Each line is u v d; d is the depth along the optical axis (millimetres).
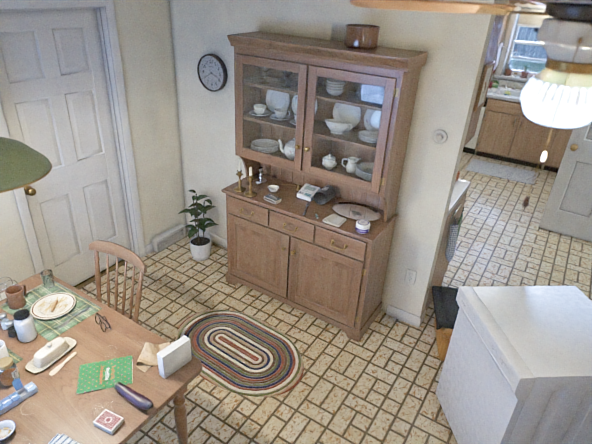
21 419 1746
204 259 4043
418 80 2713
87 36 3127
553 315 2225
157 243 4095
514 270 4125
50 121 3090
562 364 1942
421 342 3262
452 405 2556
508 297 2336
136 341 2126
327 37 2928
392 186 2903
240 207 3353
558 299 2339
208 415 2659
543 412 1989
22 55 2813
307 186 3336
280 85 3034
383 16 2689
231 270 3685
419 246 3144
